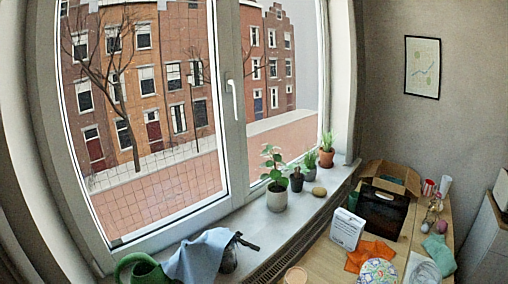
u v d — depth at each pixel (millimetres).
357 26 923
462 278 517
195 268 484
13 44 145
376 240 713
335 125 1344
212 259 516
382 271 441
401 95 1068
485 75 493
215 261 513
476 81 565
